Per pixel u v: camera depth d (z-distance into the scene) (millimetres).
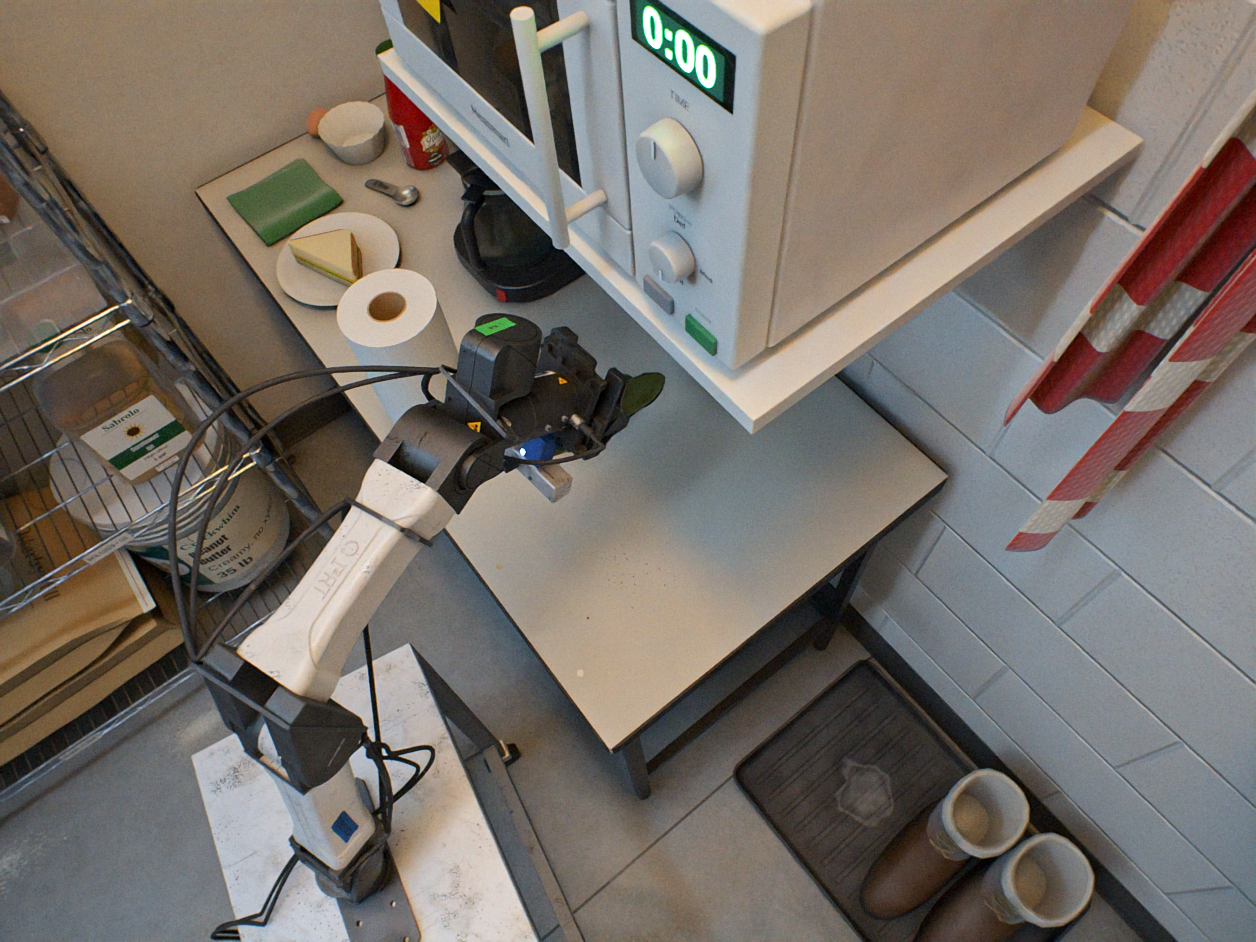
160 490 1472
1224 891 1233
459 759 1035
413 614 1896
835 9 379
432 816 1004
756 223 463
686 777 1699
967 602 1359
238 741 1058
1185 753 1121
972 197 624
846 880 1592
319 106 1567
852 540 1111
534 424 772
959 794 1407
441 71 696
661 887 1605
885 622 1663
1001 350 969
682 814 1666
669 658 1046
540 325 1311
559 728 1758
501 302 1338
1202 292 683
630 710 1017
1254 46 593
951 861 1494
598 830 1659
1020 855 1356
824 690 1742
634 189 538
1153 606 1008
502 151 688
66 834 1704
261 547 1732
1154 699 1108
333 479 2078
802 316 580
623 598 1087
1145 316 723
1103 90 699
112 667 1701
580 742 1743
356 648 1864
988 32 476
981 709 1538
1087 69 595
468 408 721
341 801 788
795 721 1733
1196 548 901
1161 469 878
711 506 1145
